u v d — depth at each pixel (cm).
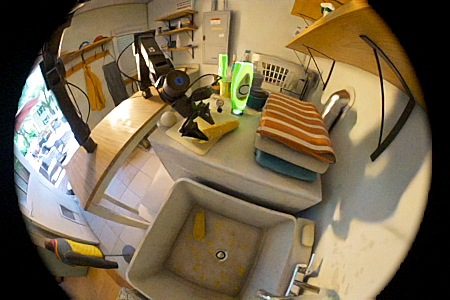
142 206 95.9
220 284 37.5
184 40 118.7
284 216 36.2
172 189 41.2
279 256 30.6
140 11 60.2
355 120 25.1
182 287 28.7
